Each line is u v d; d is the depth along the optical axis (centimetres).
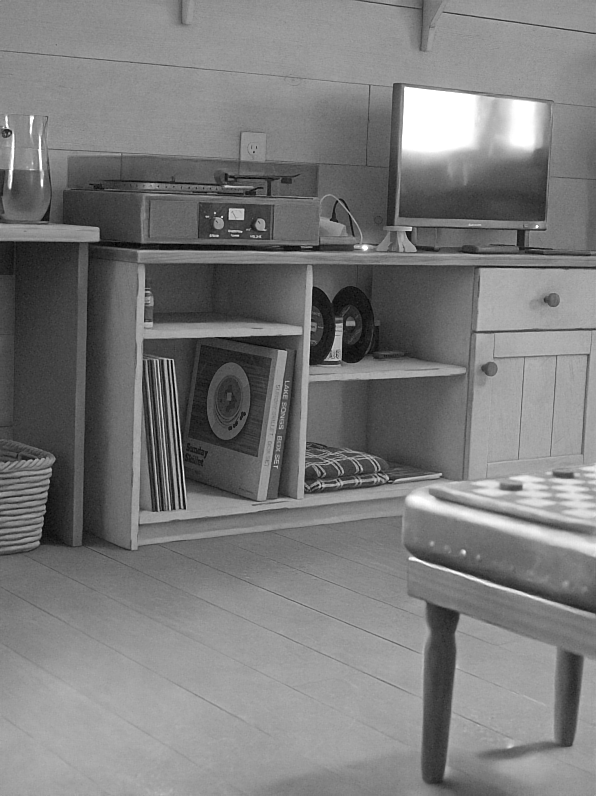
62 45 321.8
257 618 258.0
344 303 344.1
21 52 317.0
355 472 336.9
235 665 231.8
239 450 326.7
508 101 369.9
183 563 293.9
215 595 271.6
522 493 177.4
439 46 381.8
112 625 250.2
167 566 291.0
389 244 337.1
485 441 351.8
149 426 303.1
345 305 343.8
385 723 208.8
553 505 171.1
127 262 297.4
